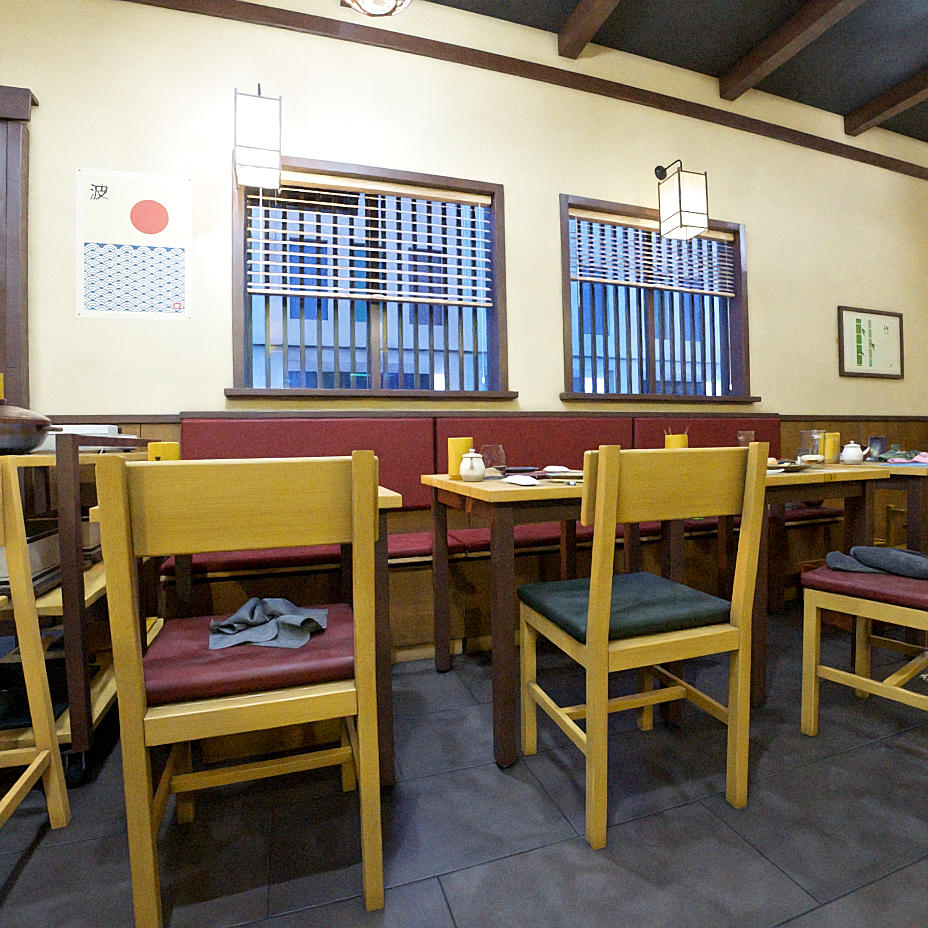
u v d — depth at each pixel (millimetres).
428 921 838
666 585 1289
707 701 1181
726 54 2679
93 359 1952
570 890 894
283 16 2128
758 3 2341
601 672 986
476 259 2467
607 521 953
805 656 1353
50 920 828
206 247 2071
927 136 3385
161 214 2017
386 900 881
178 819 1066
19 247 1818
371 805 859
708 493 1055
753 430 2890
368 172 2259
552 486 1282
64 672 1433
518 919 839
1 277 1810
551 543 2055
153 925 750
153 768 1038
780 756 1264
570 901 871
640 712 1422
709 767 1236
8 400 1815
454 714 1538
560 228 2558
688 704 1550
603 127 2635
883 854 934
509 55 2470
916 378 3420
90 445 1269
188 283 2052
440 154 2368
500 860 970
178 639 969
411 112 2324
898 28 2462
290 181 2211
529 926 825
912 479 1757
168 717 760
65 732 1140
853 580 1266
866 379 3258
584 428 2552
